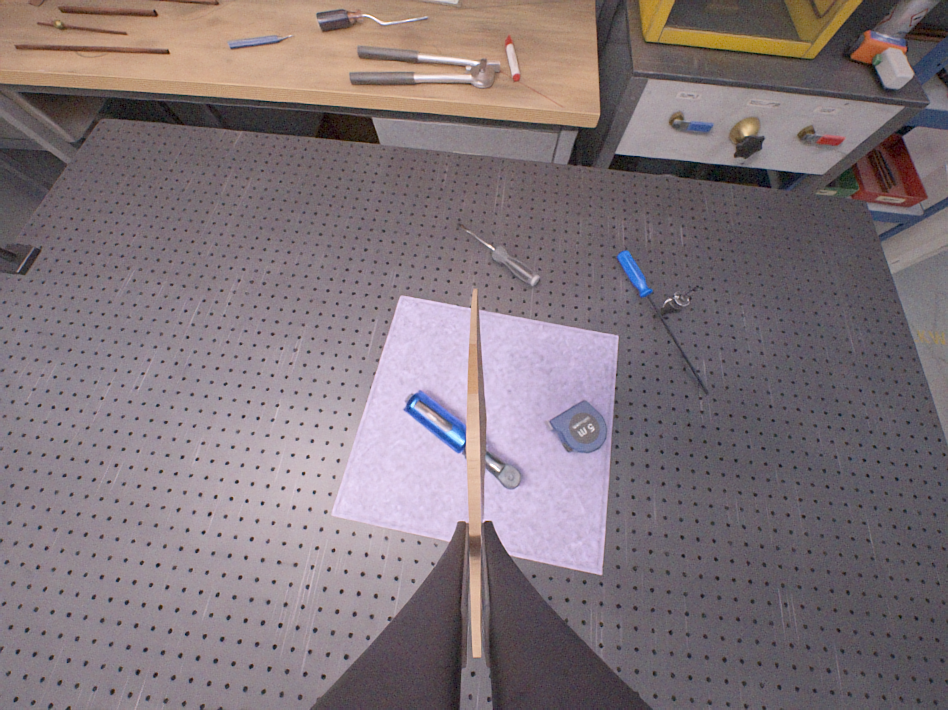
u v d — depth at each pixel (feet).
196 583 1.440
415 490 1.578
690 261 2.066
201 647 1.366
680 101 2.373
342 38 2.341
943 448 1.720
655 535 1.552
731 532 1.564
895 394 1.812
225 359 1.780
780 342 1.898
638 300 1.964
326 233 2.064
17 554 1.454
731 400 1.777
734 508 1.599
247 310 1.878
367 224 2.094
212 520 1.524
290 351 1.804
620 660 1.390
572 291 1.973
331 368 1.787
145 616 1.395
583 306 1.941
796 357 1.870
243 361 1.779
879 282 2.054
